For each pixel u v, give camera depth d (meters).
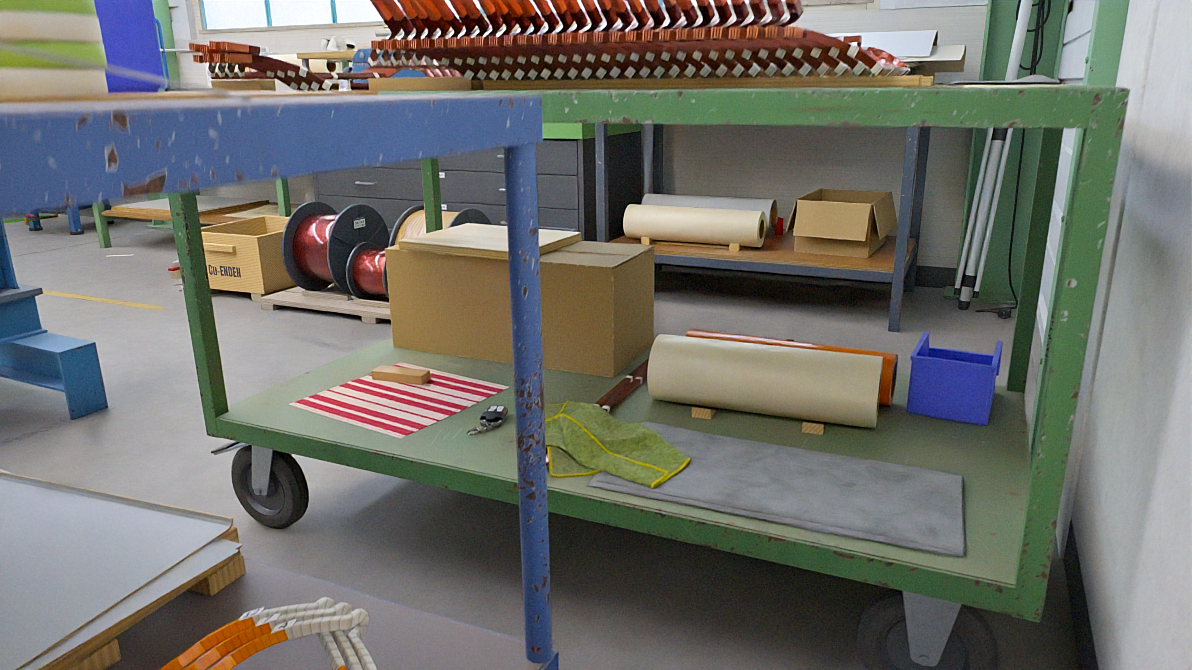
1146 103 1.365
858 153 3.823
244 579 1.112
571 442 1.462
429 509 1.876
